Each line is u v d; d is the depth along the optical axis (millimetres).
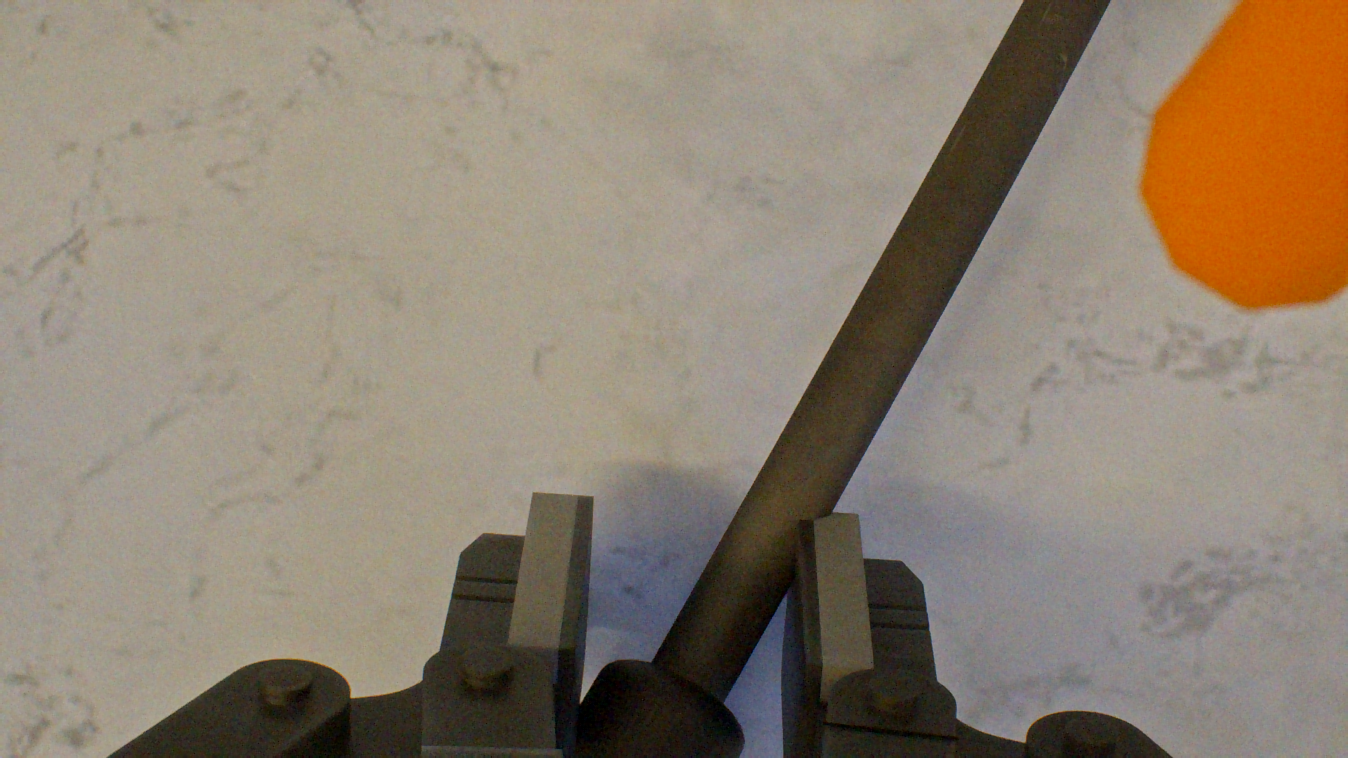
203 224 284
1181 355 286
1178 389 286
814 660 235
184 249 284
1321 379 287
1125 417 285
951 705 227
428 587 278
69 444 279
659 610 279
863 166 289
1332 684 280
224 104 287
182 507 279
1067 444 284
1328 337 287
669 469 282
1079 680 279
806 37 291
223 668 276
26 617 276
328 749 219
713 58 290
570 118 288
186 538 278
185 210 285
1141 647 280
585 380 283
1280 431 285
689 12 291
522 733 218
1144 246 288
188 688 275
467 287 284
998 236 288
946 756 219
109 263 283
